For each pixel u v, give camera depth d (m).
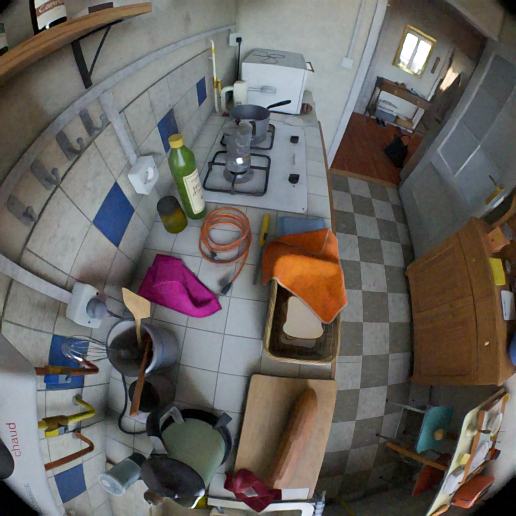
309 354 0.469
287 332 0.456
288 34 0.919
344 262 1.571
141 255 0.574
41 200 0.211
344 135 2.459
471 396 0.638
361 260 1.587
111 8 0.094
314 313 0.477
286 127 0.906
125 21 0.206
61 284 0.268
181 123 0.662
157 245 0.592
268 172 0.707
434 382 0.832
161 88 0.461
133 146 0.431
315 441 0.346
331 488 0.715
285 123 0.941
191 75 0.608
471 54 0.993
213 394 0.416
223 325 0.500
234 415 0.393
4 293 0.142
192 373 0.437
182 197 0.544
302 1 0.669
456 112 0.964
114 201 0.409
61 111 0.194
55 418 0.140
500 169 0.648
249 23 0.867
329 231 0.628
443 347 0.876
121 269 0.472
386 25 1.379
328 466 0.830
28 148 0.152
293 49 1.020
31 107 0.131
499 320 0.506
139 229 0.542
